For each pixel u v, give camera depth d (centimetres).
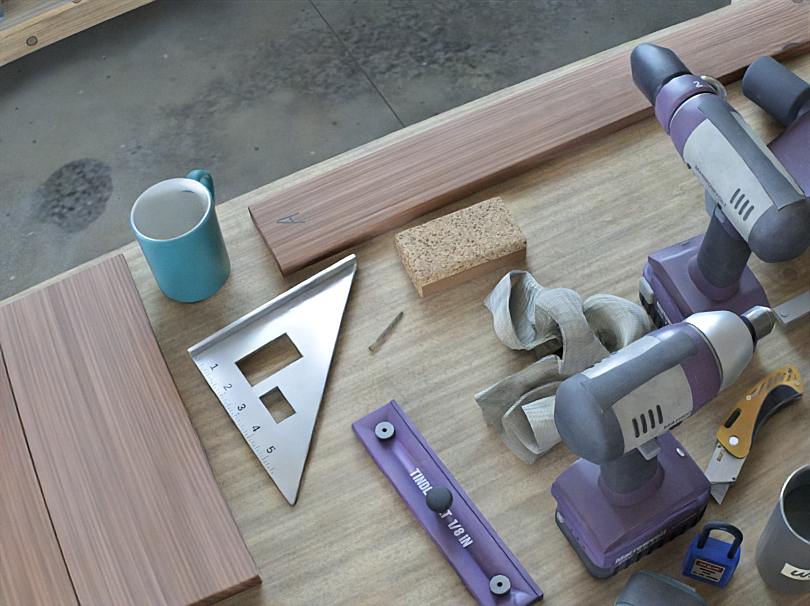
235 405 91.6
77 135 233.5
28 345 96.4
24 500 85.8
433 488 82.6
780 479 83.2
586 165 107.0
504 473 86.4
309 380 92.7
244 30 251.2
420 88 232.0
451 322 96.4
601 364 64.9
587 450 63.4
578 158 107.7
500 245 97.7
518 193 105.4
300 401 91.5
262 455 88.5
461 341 95.0
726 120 75.7
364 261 101.6
